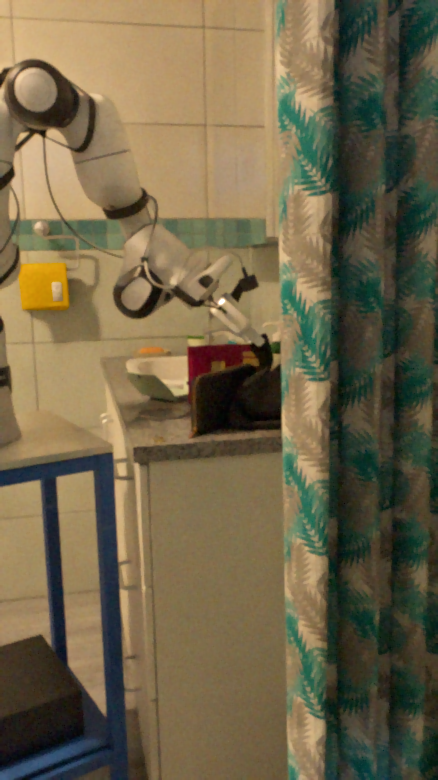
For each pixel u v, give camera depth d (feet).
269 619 4.414
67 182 7.435
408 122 2.104
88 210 7.530
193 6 7.402
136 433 4.294
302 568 2.141
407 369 2.203
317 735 2.167
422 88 2.044
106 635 4.447
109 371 6.792
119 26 7.281
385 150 2.010
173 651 4.310
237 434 4.222
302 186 1.984
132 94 7.423
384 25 1.962
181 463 4.111
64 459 4.107
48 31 7.145
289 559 2.189
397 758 2.423
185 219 7.774
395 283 2.244
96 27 7.235
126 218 4.549
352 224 2.106
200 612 4.303
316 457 2.057
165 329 7.932
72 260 7.584
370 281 2.085
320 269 1.978
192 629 4.312
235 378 4.462
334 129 2.130
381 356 2.102
